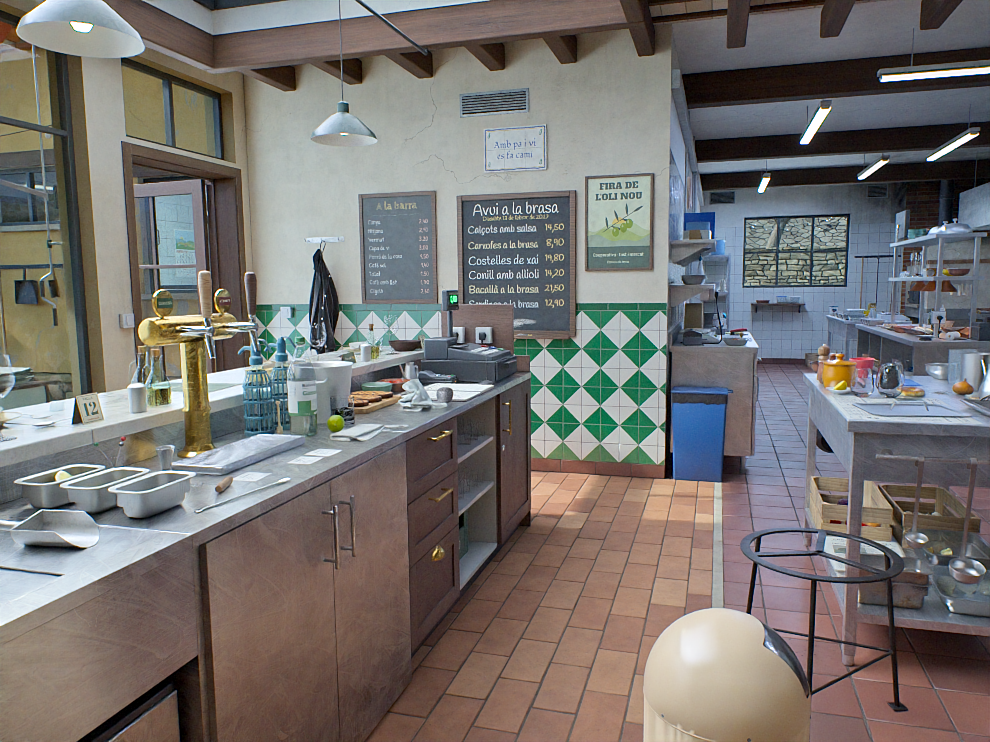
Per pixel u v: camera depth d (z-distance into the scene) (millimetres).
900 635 2833
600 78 4951
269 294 5858
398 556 2398
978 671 2566
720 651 1475
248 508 1615
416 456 2544
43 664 1150
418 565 2563
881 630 2875
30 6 3941
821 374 3352
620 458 5208
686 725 1456
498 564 3609
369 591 2200
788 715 1431
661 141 4887
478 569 3449
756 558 2224
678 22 4765
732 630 1511
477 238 5305
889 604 2305
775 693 1432
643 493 4790
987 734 2211
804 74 5682
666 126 4867
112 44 2247
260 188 5772
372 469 2201
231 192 5642
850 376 3143
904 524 3187
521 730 2259
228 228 5686
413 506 2508
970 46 5321
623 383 5141
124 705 1312
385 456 2285
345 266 5643
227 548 1551
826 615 3011
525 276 5236
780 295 12103
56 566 1287
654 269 4994
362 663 2167
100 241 4423
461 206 5300
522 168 5158
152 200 5858
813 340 12039
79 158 4343
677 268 6128
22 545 1395
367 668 2199
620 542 3886
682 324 7237
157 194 5824
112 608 1280
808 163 10507
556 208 5119
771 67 5742
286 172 5691
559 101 5044
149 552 1343
